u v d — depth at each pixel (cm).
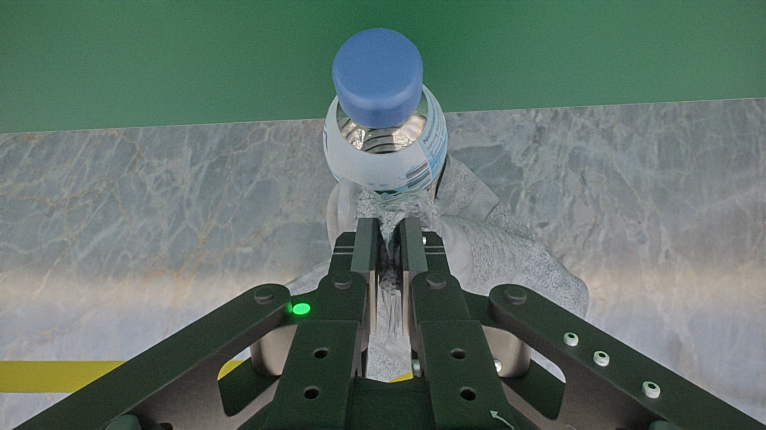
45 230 36.9
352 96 15.0
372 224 13.9
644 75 32.1
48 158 38.7
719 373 30.6
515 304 9.7
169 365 8.2
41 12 24.6
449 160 31.8
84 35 26.6
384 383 7.9
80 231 36.7
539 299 9.9
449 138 36.7
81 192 37.6
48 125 38.2
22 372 33.9
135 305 34.7
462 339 8.0
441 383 7.0
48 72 30.4
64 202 37.5
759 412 29.8
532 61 30.1
